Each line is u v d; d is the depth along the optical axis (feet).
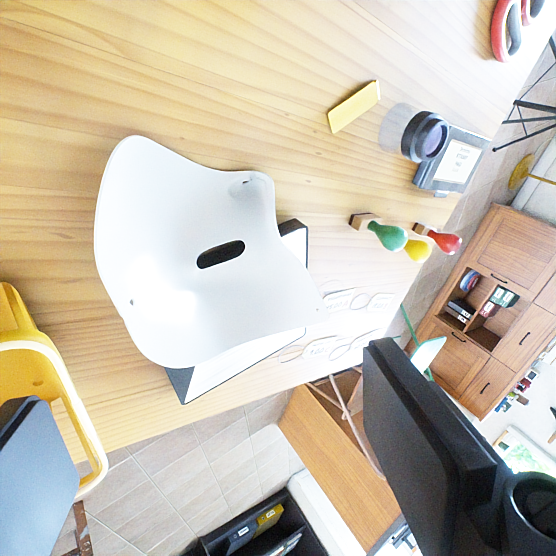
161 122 0.673
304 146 0.909
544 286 7.615
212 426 6.398
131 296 0.668
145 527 7.000
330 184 1.043
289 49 0.744
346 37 0.808
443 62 1.044
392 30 0.873
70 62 0.547
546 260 7.535
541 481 0.168
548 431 8.830
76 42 0.538
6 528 0.209
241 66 0.704
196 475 7.075
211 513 8.635
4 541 0.206
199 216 0.804
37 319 0.739
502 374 8.276
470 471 0.167
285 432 7.856
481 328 9.666
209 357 0.821
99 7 0.532
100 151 0.639
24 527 0.224
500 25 1.054
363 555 9.347
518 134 7.295
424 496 0.205
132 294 0.672
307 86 0.818
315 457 7.127
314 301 0.913
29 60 0.518
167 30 0.598
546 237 7.517
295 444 7.603
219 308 0.870
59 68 0.543
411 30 0.908
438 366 9.519
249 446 7.807
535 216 8.846
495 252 8.304
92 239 0.717
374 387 0.270
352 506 6.411
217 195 0.808
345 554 9.204
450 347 9.241
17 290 0.684
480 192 7.721
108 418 1.027
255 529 9.968
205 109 0.709
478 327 9.661
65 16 0.515
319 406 6.974
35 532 0.233
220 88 0.704
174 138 0.704
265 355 1.212
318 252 1.189
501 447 9.660
